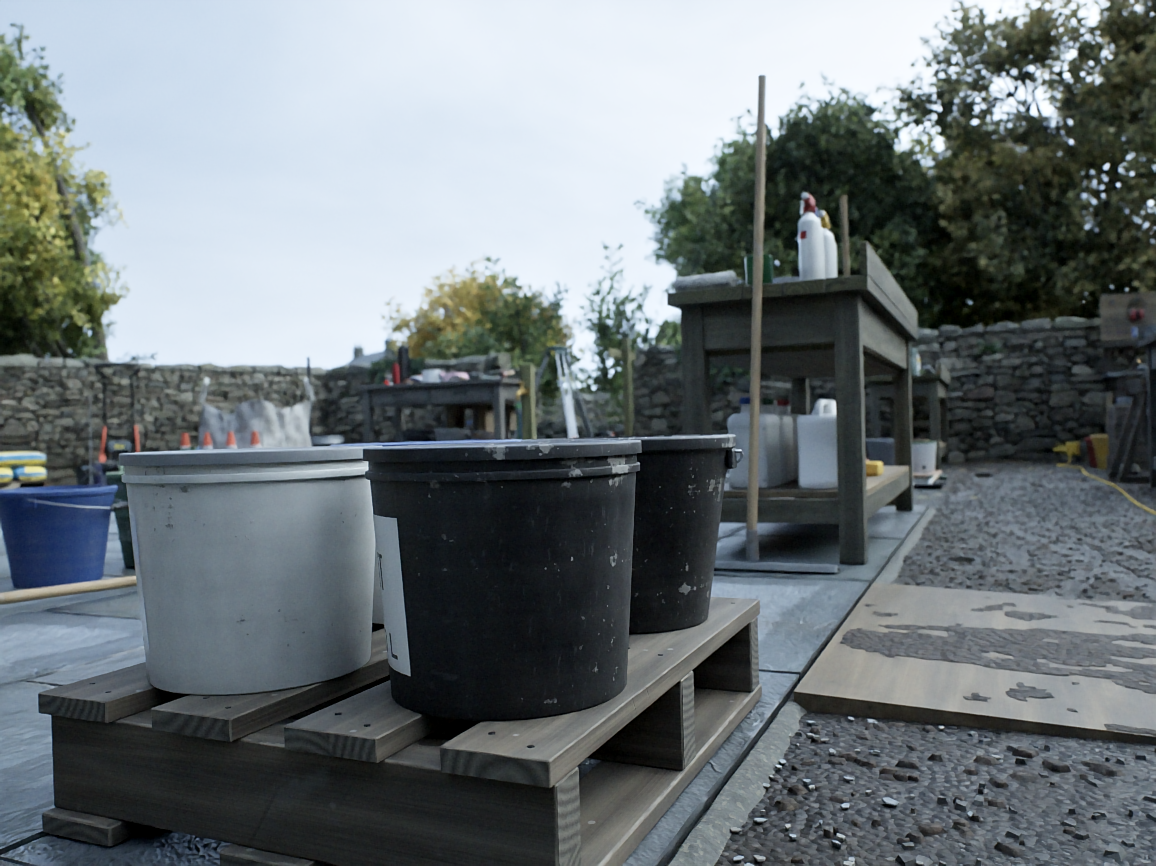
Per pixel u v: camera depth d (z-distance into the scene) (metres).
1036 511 4.187
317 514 0.934
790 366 3.365
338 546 0.956
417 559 0.815
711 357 2.823
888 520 3.728
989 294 31.739
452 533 0.797
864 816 0.995
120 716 0.915
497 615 0.798
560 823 0.722
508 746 0.741
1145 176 27.215
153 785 0.893
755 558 2.496
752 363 2.580
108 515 2.682
